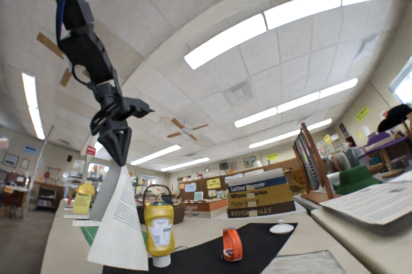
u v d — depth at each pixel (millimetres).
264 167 3208
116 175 214
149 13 915
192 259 218
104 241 109
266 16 930
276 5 831
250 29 1099
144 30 1084
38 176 2489
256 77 1898
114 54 1268
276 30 1126
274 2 804
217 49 1365
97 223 462
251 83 2034
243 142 4612
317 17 816
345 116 2982
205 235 395
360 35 753
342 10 591
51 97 1510
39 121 1888
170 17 1000
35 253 460
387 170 329
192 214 782
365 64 1159
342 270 66
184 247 295
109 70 187
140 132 3283
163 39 1237
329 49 1179
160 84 1915
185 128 2884
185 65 1641
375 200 141
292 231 265
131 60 1418
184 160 6146
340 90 1887
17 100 1151
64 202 980
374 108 1591
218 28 1164
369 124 1909
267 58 1539
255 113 2907
